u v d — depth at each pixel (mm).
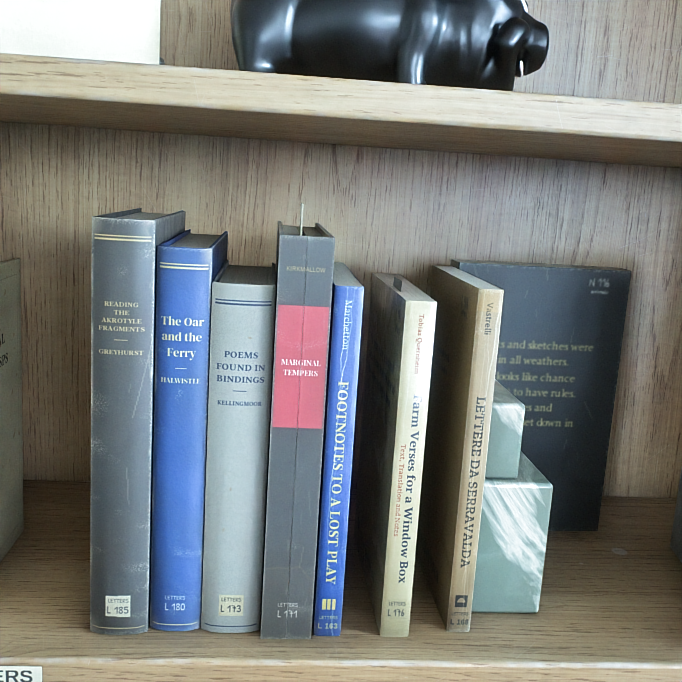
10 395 551
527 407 631
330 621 479
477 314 458
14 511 572
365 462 576
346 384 452
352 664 457
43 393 682
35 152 644
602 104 412
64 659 443
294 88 398
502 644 484
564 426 638
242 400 451
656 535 659
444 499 515
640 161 630
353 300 443
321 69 518
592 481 650
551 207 687
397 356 466
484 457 475
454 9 506
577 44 663
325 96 400
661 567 601
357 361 451
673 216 697
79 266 664
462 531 482
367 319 693
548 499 506
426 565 558
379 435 518
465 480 476
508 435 501
